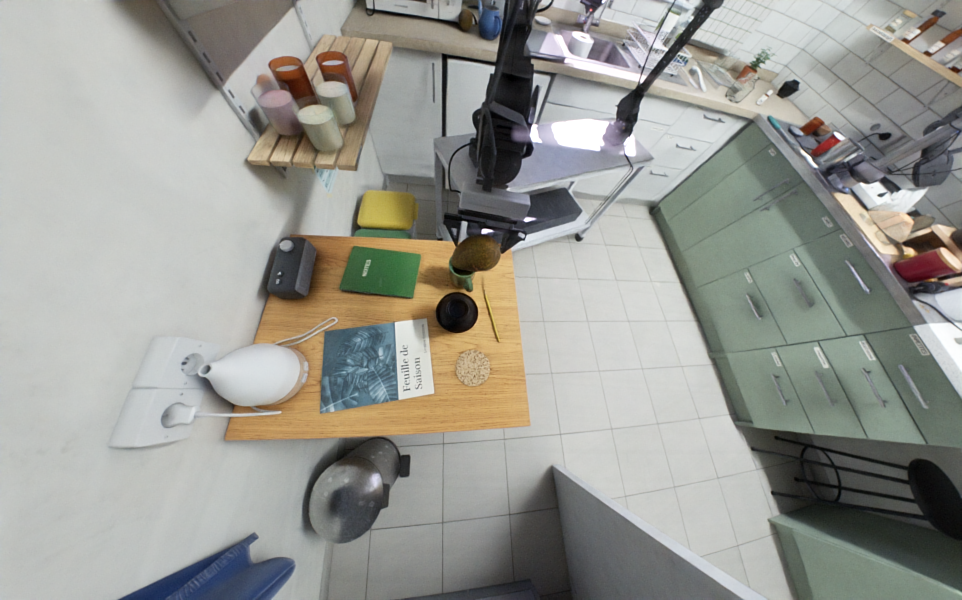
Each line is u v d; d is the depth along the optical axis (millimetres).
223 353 466
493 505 1059
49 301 229
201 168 408
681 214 1757
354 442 1077
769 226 1236
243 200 507
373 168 1430
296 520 696
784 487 1274
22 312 209
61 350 239
